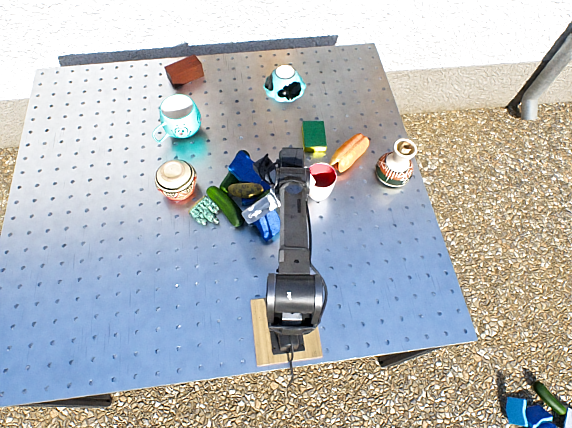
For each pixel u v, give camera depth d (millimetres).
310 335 974
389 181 1153
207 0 1548
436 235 1117
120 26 1600
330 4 1630
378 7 1670
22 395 905
